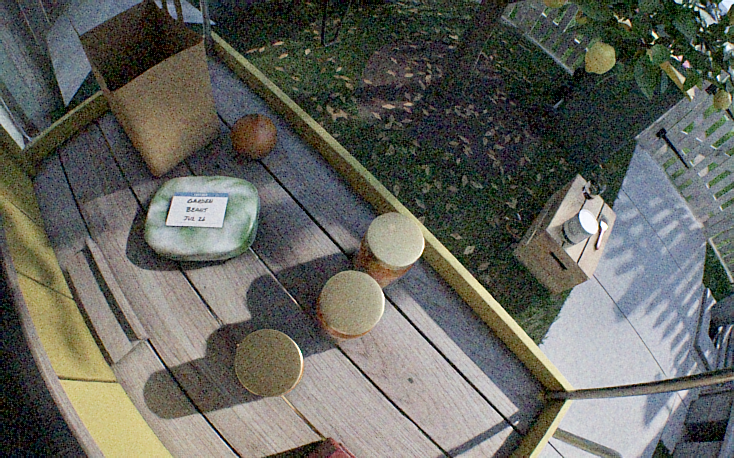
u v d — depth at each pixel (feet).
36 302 0.873
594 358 4.574
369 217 1.727
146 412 1.157
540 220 4.905
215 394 1.264
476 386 1.495
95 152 1.553
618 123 4.908
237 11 6.123
